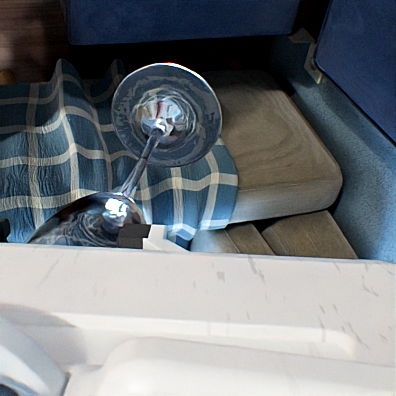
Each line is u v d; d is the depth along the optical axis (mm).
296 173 1201
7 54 1476
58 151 1158
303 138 1287
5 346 76
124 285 114
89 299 108
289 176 1194
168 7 1006
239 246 1220
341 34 1002
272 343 97
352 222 1275
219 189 1144
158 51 1585
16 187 1075
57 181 1092
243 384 66
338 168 1237
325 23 1074
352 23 967
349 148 1259
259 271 122
